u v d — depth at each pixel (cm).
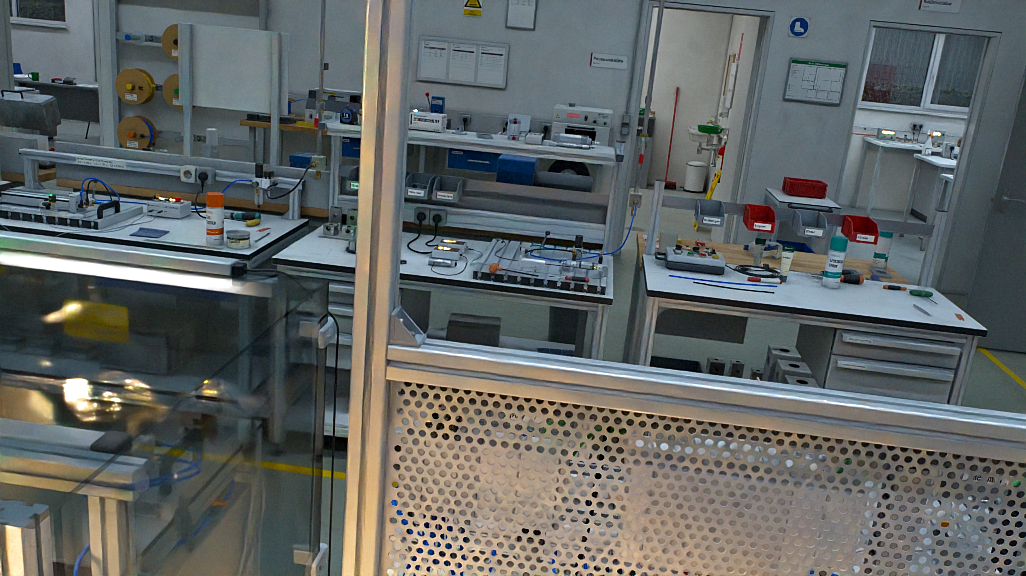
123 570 111.8
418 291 367.3
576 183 401.5
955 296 723.7
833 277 344.1
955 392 319.2
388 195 99.2
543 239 392.0
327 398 368.5
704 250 394.4
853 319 313.2
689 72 1108.3
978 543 105.6
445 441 110.0
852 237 344.6
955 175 717.5
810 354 349.2
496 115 734.4
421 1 716.2
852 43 687.3
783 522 107.7
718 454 106.3
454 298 589.9
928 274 362.1
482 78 726.0
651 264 355.8
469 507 112.5
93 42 1184.5
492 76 724.6
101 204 352.3
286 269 336.2
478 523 145.6
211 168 391.5
